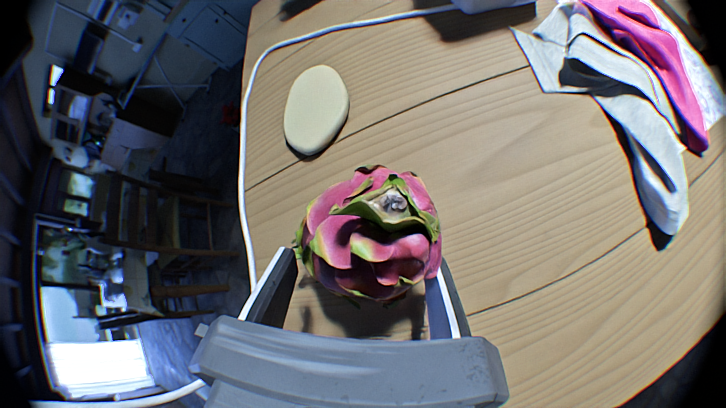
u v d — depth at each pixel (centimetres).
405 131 18.6
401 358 5.9
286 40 27.7
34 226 88.2
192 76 207.4
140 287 75.3
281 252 12.4
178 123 233.2
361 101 20.9
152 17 112.6
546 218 13.0
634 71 7.2
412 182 10.4
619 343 7.4
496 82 15.9
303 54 26.2
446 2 19.1
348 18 24.5
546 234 12.8
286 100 25.4
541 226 13.1
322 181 21.1
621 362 6.6
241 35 160.2
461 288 14.8
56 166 149.9
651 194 7.5
